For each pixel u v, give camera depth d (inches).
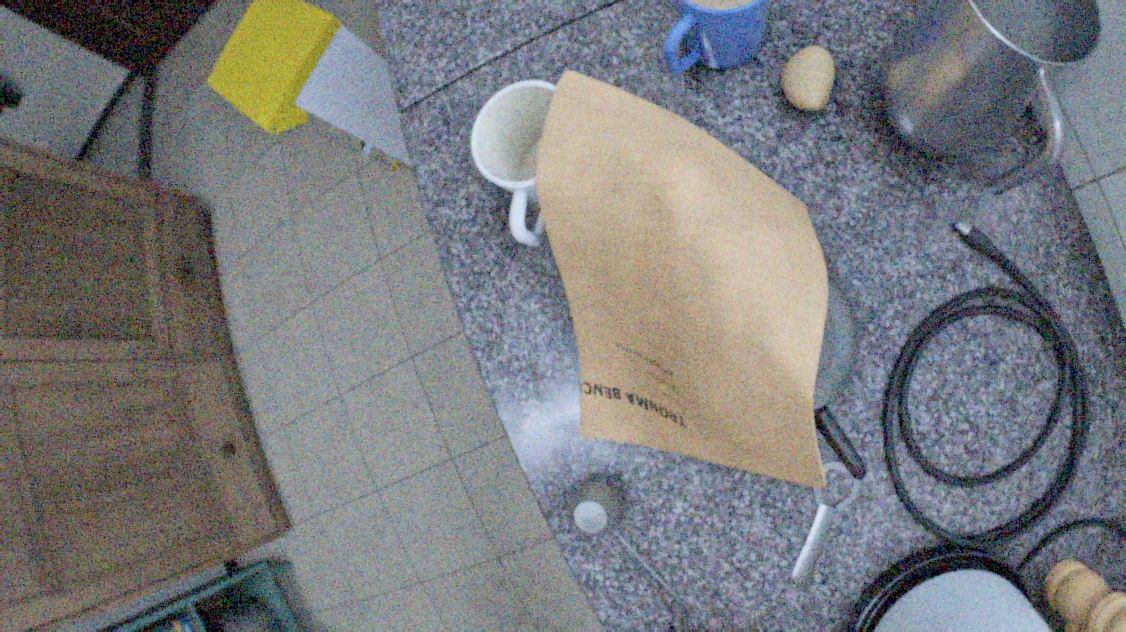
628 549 16.07
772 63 16.96
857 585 16.00
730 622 15.92
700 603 15.96
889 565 16.03
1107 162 14.31
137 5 38.02
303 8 27.22
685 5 13.49
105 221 30.13
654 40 17.01
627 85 16.91
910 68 12.98
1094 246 16.64
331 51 28.93
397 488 49.27
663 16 17.06
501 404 16.32
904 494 15.89
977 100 11.91
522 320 16.47
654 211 12.50
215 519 36.30
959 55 11.07
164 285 38.95
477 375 49.99
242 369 49.89
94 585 15.83
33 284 17.30
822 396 12.62
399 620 48.33
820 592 15.99
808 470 12.96
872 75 16.94
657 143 13.12
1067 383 16.00
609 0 17.12
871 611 15.22
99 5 29.51
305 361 50.00
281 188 51.15
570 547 16.06
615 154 12.80
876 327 16.47
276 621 42.69
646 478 16.20
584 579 16.00
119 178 32.63
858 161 16.77
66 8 21.45
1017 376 16.38
